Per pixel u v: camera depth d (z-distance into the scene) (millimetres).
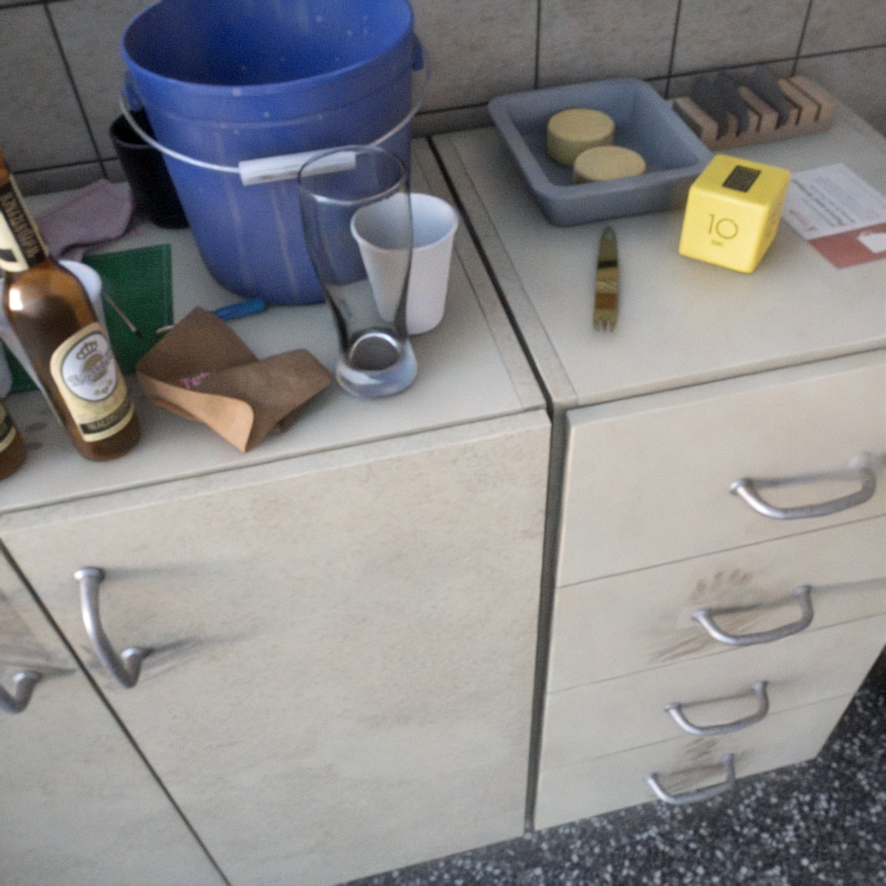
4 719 740
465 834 1174
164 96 614
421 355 691
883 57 1010
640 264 762
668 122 841
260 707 822
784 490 769
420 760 982
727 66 973
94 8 788
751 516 786
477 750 998
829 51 989
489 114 948
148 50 695
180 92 602
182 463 621
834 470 765
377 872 1198
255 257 701
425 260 645
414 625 784
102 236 806
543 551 787
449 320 719
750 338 690
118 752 820
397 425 639
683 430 678
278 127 611
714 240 739
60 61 813
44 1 777
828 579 903
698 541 795
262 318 731
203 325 666
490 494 678
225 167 621
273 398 632
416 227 700
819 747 1253
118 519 604
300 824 1029
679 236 788
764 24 948
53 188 895
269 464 622
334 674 811
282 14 756
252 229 679
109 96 845
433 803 1075
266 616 723
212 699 793
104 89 839
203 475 618
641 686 979
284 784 946
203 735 834
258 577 684
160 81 602
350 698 849
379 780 994
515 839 1305
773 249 769
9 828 875
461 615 790
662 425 668
